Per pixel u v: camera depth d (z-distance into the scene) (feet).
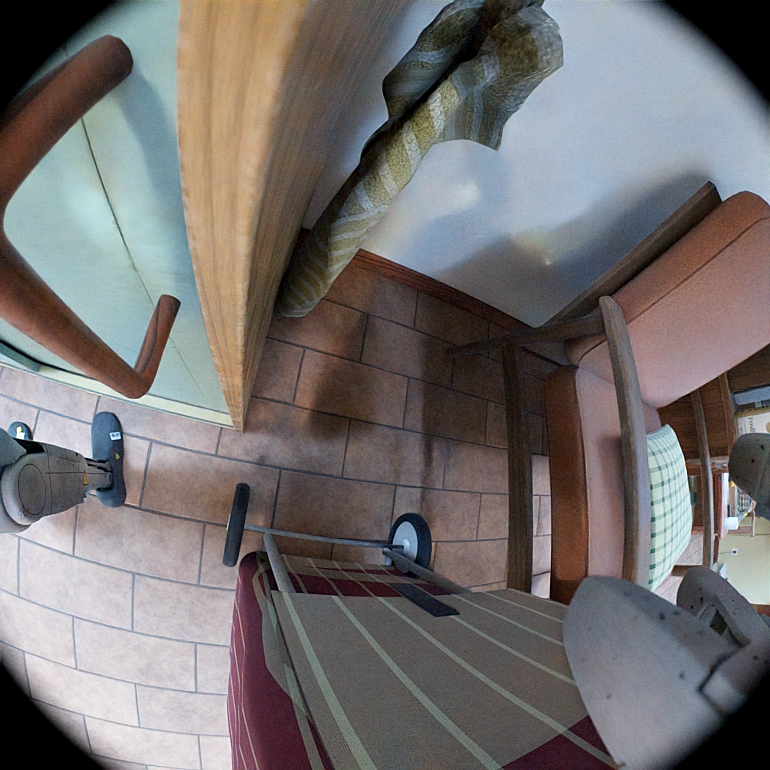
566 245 2.205
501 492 3.130
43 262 0.363
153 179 0.243
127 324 0.636
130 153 0.205
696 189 1.293
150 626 1.510
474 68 0.480
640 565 1.067
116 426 1.703
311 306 1.853
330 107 0.358
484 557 2.873
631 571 1.067
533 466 3.426
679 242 1.261
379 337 2.847
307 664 0.464
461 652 0.597
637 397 1.374
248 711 0.487
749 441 0.214
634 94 0.941
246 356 0.571
